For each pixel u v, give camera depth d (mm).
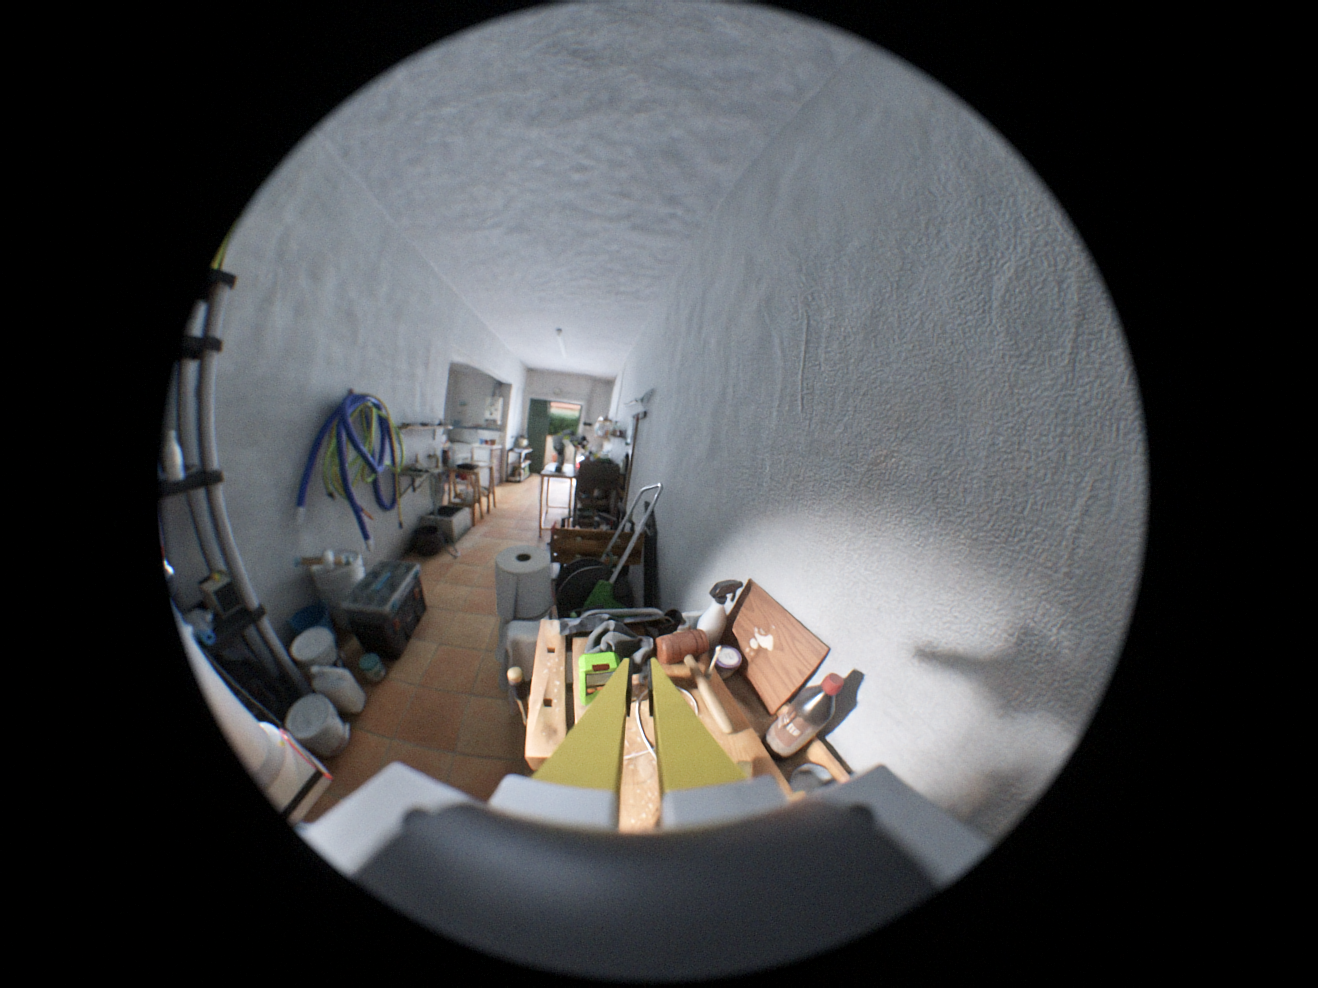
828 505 432
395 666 704
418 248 897
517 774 510
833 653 351
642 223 1024
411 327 1247
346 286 508
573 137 413
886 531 308
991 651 102
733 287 790
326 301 428
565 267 1509
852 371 375
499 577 769
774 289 576
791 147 300
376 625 671
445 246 987
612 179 688
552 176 632
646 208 894
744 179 567
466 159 381
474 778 422
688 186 706
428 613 1156
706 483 961
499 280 1608
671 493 1317
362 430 1017
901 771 127
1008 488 123
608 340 3217
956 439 197
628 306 2175
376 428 1161
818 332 450
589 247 1274
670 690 88
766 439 642
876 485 335
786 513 547
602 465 2648
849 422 390
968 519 176
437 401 1964
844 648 332
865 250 276
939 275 160
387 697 534
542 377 5514
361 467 1003
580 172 628
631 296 1973
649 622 586
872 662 270
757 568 623
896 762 143
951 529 200
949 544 199
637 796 197
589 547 1456
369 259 565
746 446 731
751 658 506
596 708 72
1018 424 106
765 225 541
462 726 614
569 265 1485
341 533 866
